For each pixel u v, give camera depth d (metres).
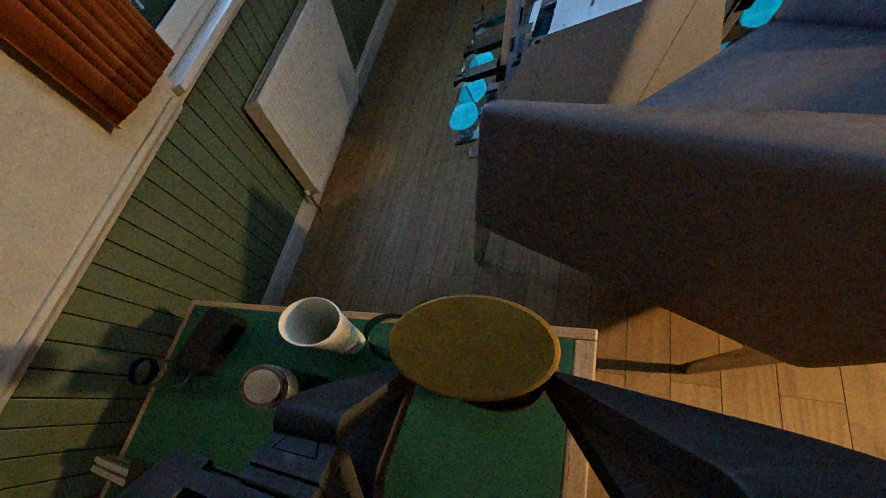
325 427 0.070
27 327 0.685
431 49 1.720
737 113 0.340
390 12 2.081
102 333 0.823
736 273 0.416
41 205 0.676
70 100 0.691
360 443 0.098
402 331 0.099
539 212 0.610
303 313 0.420
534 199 0.591
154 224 0.900
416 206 1.319
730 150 0.325
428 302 0.097
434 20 1.821
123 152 0.803
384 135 1.623
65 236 0.723
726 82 0.531
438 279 1.127
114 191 0.779
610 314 0.828
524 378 0.078
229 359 0.616
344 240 1.458
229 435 0.536
